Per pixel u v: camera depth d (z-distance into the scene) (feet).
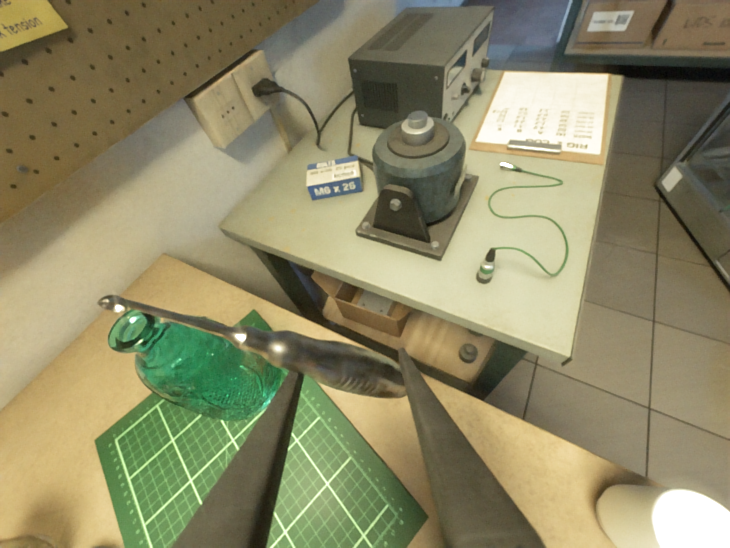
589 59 6.056
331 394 1.062
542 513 0.803
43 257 1.238
